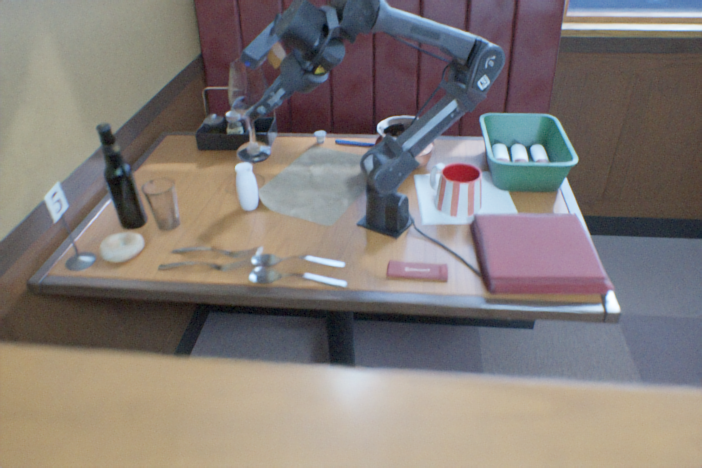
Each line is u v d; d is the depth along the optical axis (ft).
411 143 3.434
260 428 1.262
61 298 3.821
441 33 3.075
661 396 1.294
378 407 1.299
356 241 3.614
